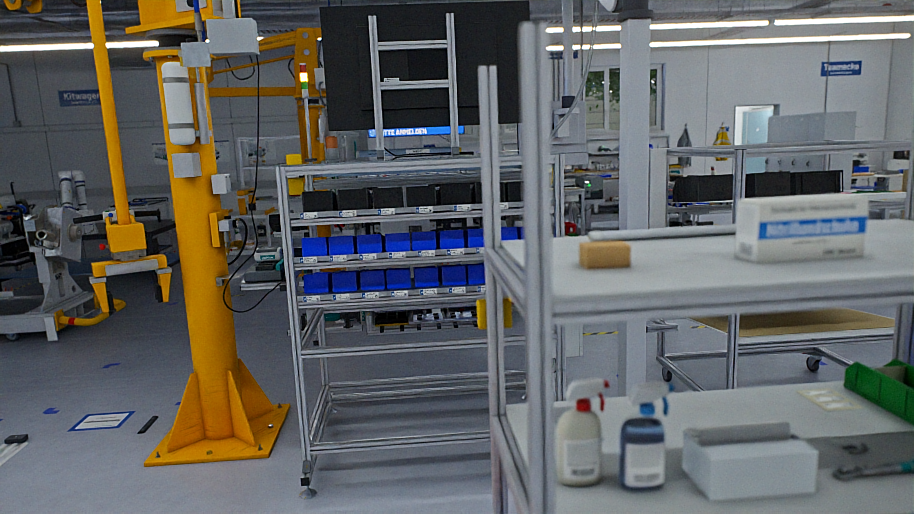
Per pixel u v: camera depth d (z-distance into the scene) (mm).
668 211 3905
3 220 5647
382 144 3291
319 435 3300
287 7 8513
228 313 3443
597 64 12710
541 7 10672
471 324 3748
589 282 1131
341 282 3006
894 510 1174
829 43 12947
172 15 3067
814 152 2991
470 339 2915
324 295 2823
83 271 7613
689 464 1316
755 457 1218
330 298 2824
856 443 1425
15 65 11937
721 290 1063
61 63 11989
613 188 13191
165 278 3285
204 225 3286
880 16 9716
